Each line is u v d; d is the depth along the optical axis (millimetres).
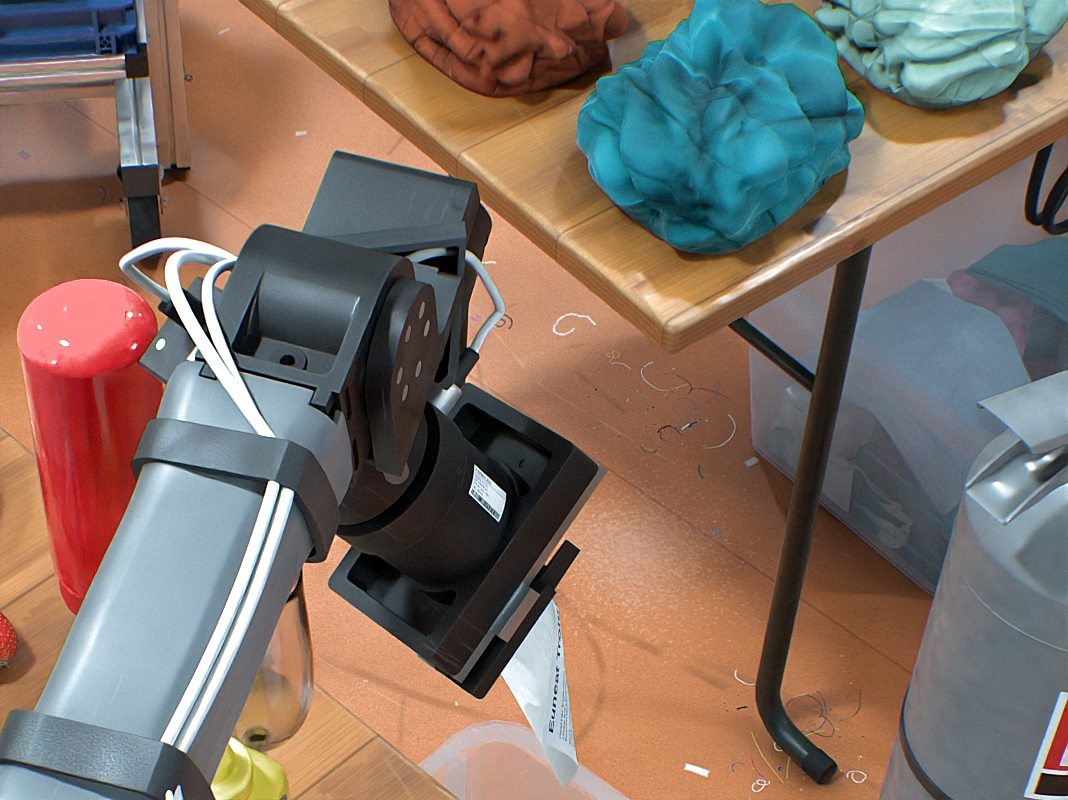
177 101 2722
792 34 1632
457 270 821
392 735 2263
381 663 2322
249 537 714
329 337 748
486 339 2636
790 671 2330
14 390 2560
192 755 688
